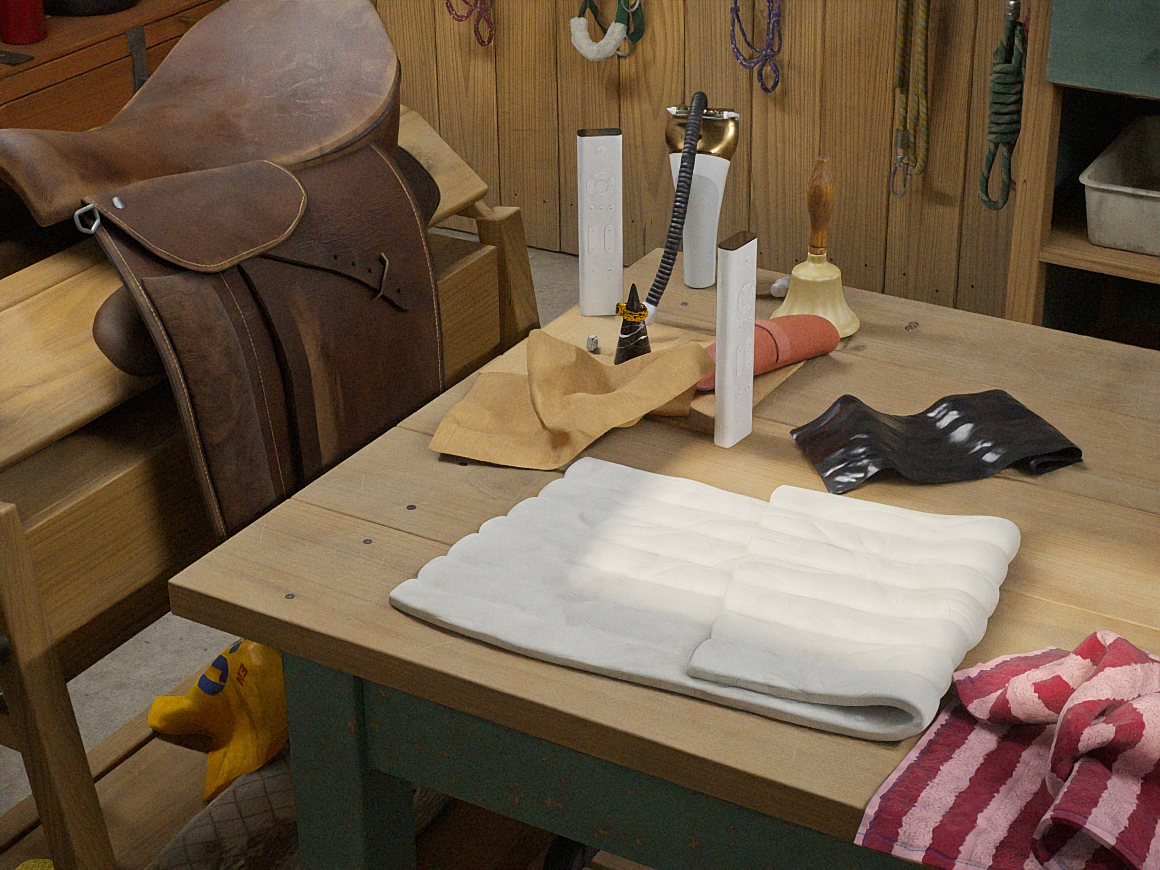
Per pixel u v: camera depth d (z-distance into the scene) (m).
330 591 1.573
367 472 1.738
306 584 1.583
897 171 3.797
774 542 1.582
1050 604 1.545
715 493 1.672
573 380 1.818
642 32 3.943
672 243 1.928
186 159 1.892
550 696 1.448
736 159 3.958
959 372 1.891
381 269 1.960
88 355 1.808
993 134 3.305
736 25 3.846
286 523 1.665
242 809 2.310
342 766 1.641
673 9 3.899
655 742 1.402
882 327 1.979
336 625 1.532
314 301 1.897
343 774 1.644
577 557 1.592
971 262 3.794
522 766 1.554
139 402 1.915
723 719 1.421
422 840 2.326
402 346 2.010
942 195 3.770
